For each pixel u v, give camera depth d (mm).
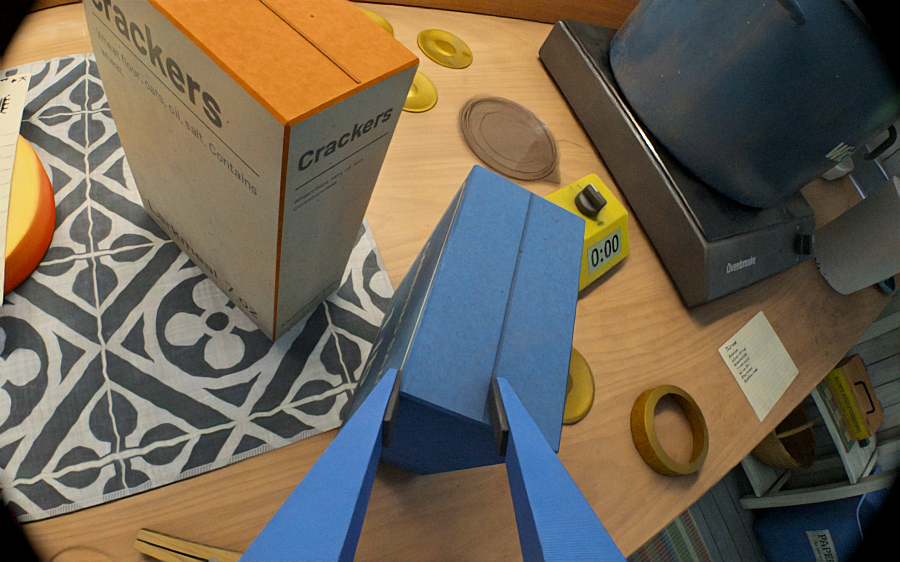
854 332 559
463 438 157
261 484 234
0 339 209
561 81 512
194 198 195
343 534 70
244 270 213
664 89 404
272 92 116
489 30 534
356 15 144
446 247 165
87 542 189
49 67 293
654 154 428
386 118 159
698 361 404
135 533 200
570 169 463
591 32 503
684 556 1288
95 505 198
